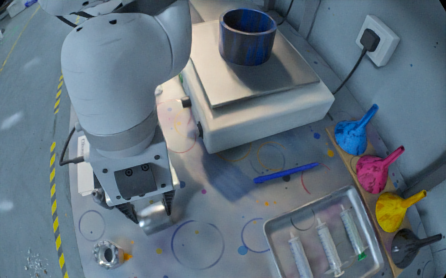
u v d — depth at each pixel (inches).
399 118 16.05
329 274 12.46
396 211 12.84
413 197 11.47
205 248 13.61
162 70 6.98
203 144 17.37
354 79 20.54
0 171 49.20
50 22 97.47
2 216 41.96
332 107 19.74
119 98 6.06
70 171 15.72
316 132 18.25
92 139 7.00
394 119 16.71
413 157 15.18
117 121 6.54
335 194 15.12
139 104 6.81
